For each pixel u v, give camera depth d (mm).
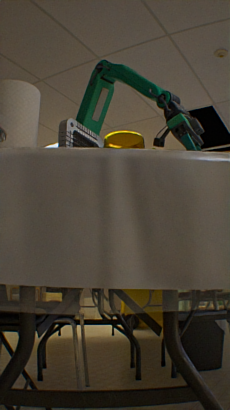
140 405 567
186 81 3082
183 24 2311
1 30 2317
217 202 487
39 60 2739
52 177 476
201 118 3822
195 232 472
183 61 2775
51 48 2589
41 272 440
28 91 724
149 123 3959
